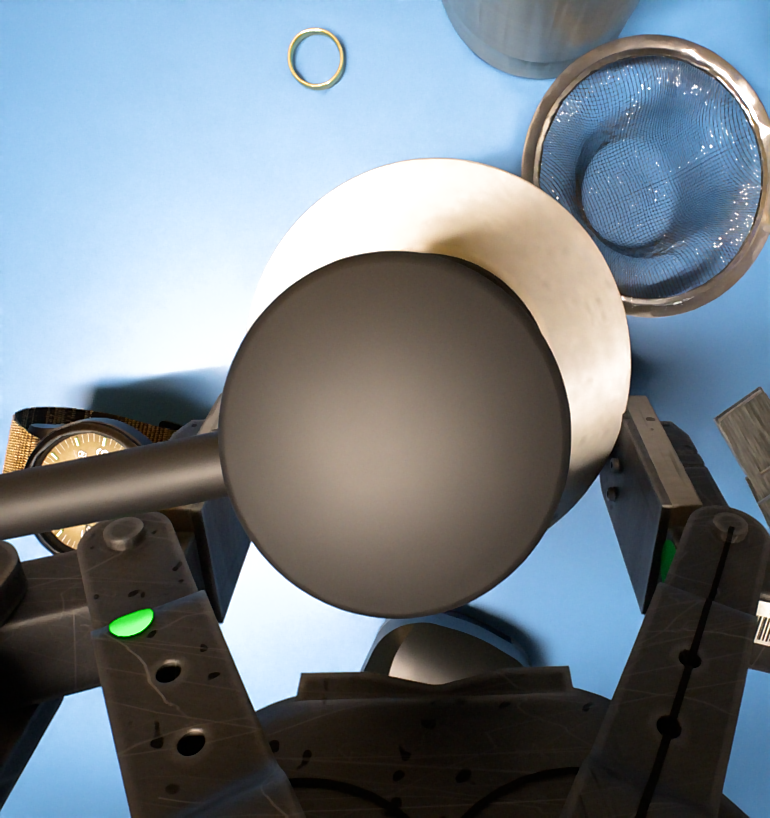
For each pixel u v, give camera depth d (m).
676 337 0.249
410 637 0.231
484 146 0.241
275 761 0.060
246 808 0.054
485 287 0.052
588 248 0.124
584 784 0.057
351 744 0.068
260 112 0.236
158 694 0.065
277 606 0.251
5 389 0.240
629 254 0.227
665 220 0.245
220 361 0.243
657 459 0.116
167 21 0.232
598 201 0.244
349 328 0.050
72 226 0.237
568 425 0.053
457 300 0.051
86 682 0.091
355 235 0.111
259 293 0.123
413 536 0.051
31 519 0.056
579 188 0.233
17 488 0.056
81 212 0.236
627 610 0.257
